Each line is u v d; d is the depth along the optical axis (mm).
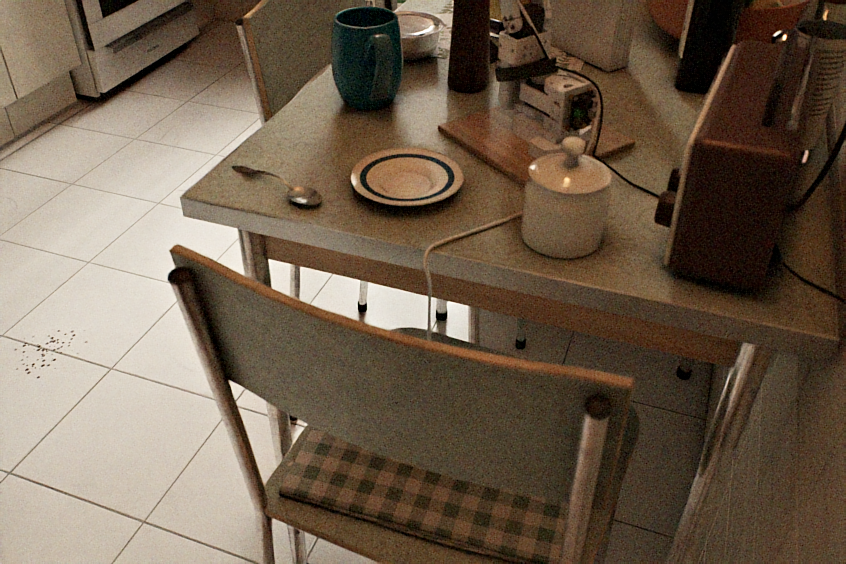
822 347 663
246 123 2637
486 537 838
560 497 637
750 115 666
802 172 869
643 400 1626
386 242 772
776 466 815
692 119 972
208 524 1399
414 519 856
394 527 856
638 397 1633
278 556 1347
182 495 1448
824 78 810
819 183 796
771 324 670
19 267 2009
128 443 1547
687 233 684
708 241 680
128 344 1775
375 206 821
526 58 880
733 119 661
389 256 781
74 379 1689
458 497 877
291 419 1588
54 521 1406
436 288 850
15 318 1850
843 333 672
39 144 2532
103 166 2416
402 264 781
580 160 730
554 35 1147
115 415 1606
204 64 3039
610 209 813
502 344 1765
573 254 740
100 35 2624
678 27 1093
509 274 739
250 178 869
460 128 940
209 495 1448
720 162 636
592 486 583
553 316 813
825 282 714
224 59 3073
